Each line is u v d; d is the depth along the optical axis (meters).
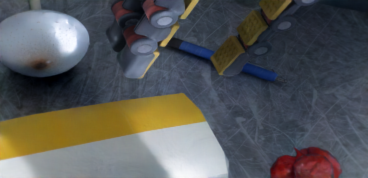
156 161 0.641
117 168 0.635
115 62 0.784
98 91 0.763
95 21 0.813
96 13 0.820
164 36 0.526
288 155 0.697
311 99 0.770
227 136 0.740
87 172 0.632
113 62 0.784
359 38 0.818
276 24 0.560
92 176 0.630
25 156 0.637
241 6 0.836
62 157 0.639
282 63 0.794
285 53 0.802
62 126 0.656
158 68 0.782
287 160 0.693
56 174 0.629
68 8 0.822
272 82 0.780
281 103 0.765
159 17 0.512
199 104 0.760
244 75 0.783
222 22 0.821
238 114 0.755
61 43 0.724
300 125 0.752
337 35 0.819
